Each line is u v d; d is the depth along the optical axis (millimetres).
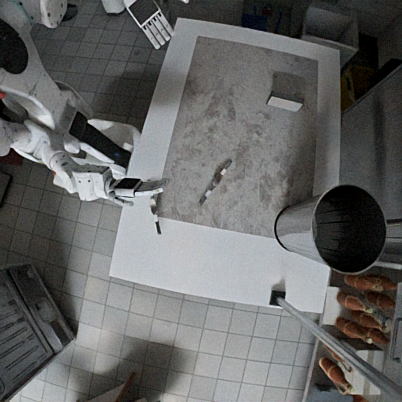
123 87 1778
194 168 834
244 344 1470
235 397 1406
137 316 1499
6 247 1564
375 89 823
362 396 1233
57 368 1426
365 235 555
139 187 600
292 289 768
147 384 1419
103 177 578
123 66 1813
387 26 1652
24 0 432
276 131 860
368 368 306
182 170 832
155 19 545
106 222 1602
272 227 802
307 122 869
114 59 1826
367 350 1103
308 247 531
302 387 1415
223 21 1601
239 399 1404
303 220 548
